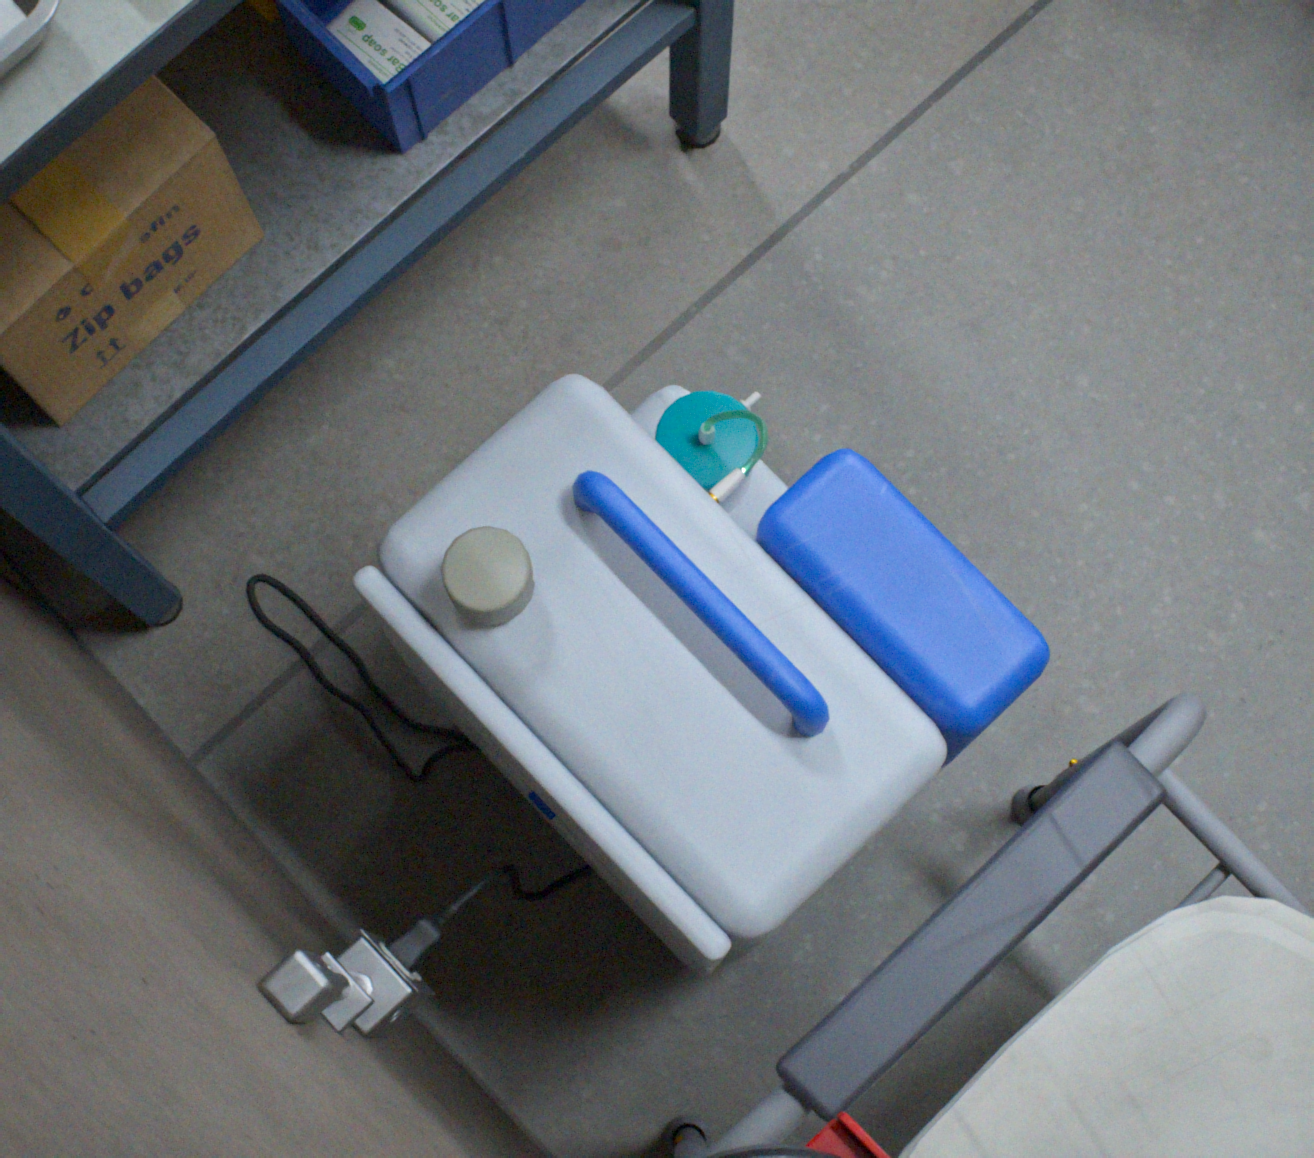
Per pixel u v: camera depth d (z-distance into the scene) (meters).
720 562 1.390
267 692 1.940
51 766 1.202
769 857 1.351
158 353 1.673
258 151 1.708
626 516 1.345
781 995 1.882
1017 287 2.017
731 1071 1.868
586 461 1.405
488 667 1.384
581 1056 1.871
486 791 1.920
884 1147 1.853
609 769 1.365
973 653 1.377
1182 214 2.032
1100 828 1.258
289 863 1.907
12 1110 0.595
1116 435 1.986
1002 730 1.930
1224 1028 1.430
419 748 1.929
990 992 1.881
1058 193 2.037
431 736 1.931
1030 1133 1.417
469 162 1.721
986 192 2.037
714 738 1.367
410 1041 1.677
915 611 1.383
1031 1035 1.434
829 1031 1.234
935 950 1.244
